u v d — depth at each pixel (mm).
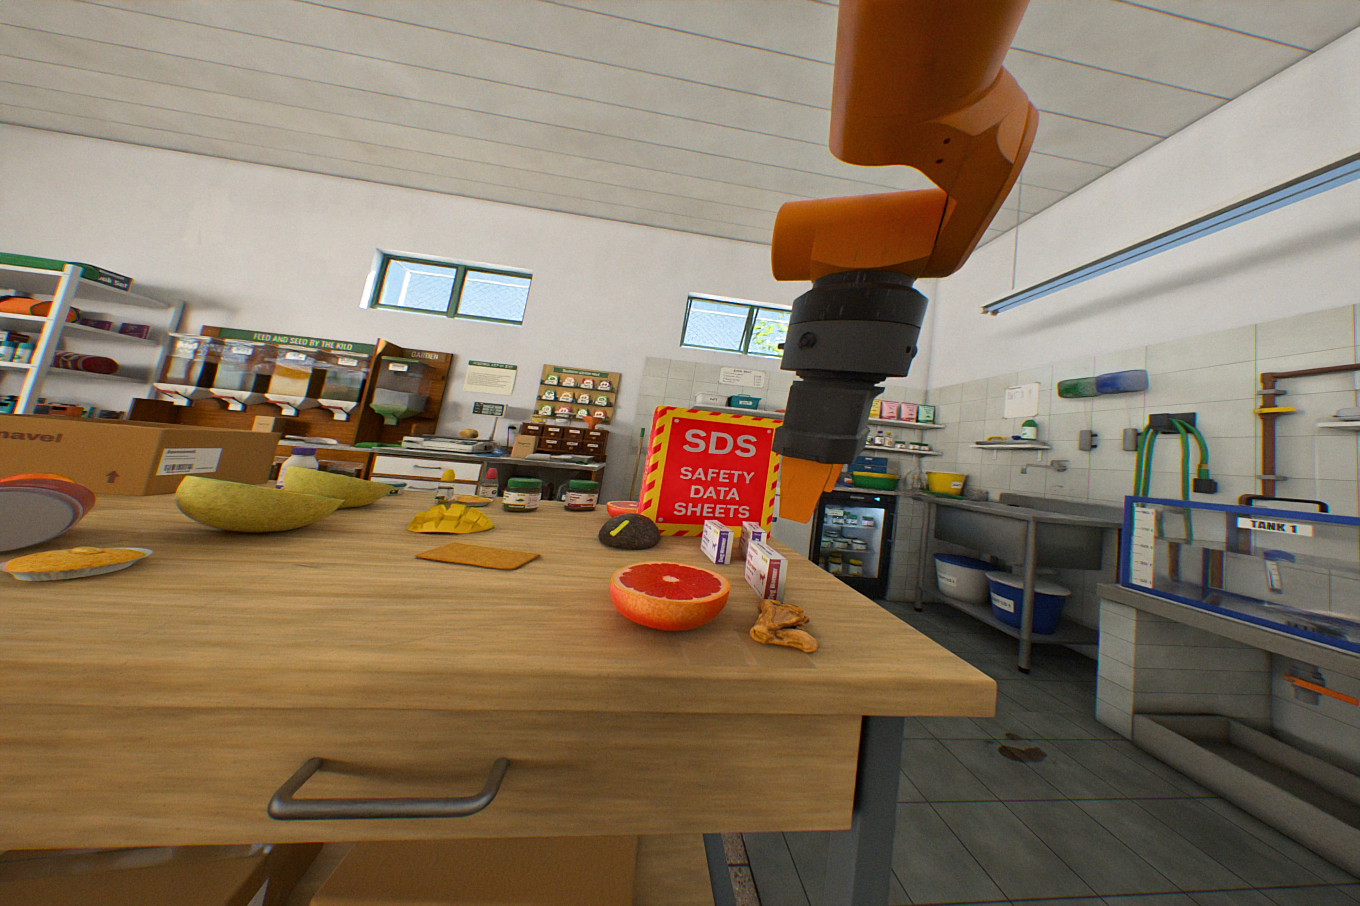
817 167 2205
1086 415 1952
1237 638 1020
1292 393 1342
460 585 368
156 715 238
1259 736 1145
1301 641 937
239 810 239
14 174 2441
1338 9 1303
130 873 417
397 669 235
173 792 236
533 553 480
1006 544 1751
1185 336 1647
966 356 2778
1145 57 1499
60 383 2376
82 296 2353
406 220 2716
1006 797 941
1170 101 1657
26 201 2436
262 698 224
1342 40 1374
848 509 2789
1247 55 1461
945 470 2772
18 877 405
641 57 1676
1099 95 1659
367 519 589
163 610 274
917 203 217
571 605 346
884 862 300
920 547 2213
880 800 304
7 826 225
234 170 2604
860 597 439
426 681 236
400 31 1660
